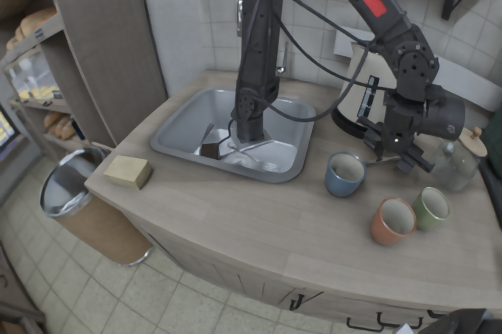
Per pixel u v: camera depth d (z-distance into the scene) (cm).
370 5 16.5
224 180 40.2
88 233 76.5
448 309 21.7
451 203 33.8
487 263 23.2
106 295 96.3
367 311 46.4
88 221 72.9
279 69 62.0
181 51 75.5
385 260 28.1
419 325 38.6
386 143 30.4
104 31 50.2
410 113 21.8
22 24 43.7
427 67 16.4
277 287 52.6
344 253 29.7
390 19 16.3
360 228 32.4
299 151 44.5
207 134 69.0
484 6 23.2
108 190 38.9
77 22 39.6
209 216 35.1
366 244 30.4
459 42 35.0
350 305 44.9
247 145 45.2
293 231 32.9
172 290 103.0
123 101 70.8
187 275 109.5
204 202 37.0
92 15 43.1
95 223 76.3
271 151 67.8
